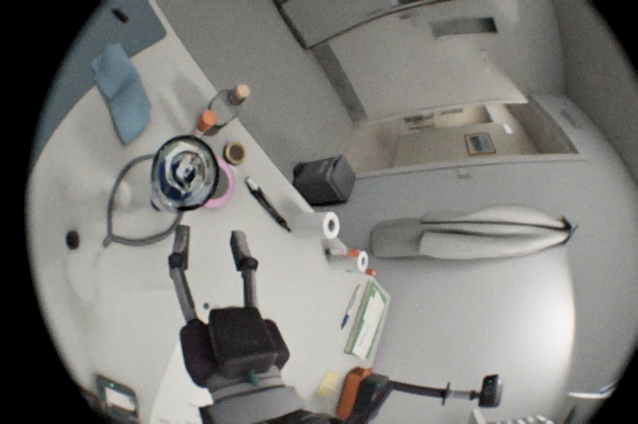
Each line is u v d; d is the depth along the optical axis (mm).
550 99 1013
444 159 2927
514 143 2391
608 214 369
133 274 125
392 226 985
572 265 445
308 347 359
